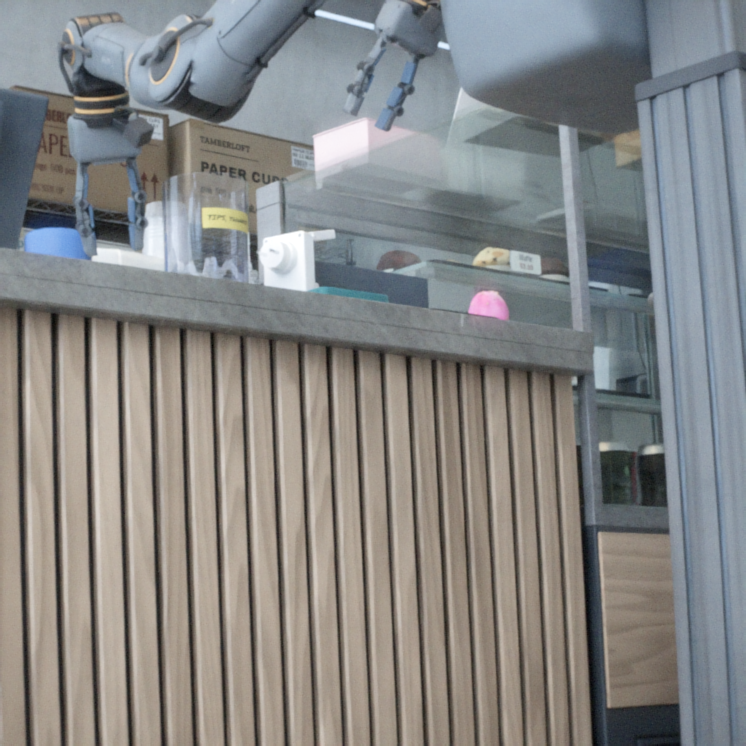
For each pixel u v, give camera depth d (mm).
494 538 2452
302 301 2257
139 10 5786
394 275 2726
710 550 1488
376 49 2462
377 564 2312
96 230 5219
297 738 2186
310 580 2252
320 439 2288
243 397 2241
